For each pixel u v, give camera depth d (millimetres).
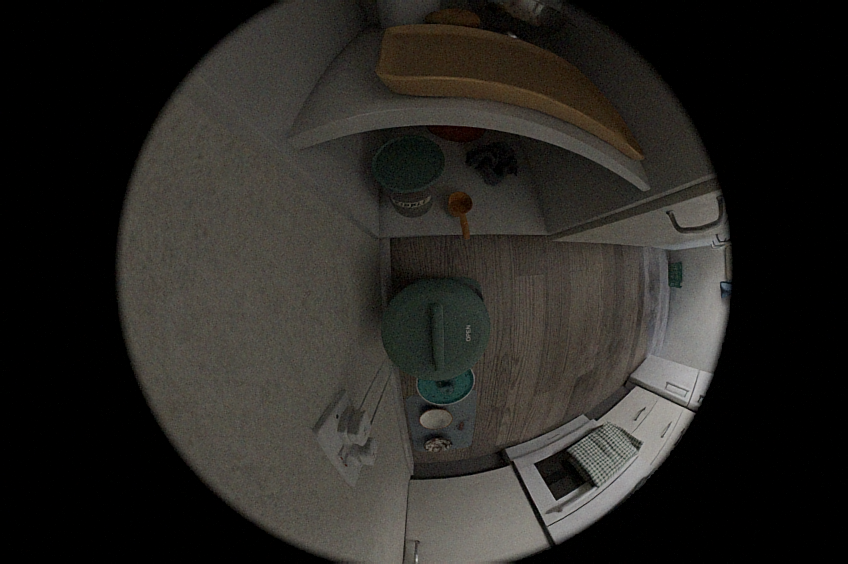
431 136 424
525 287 576
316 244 176
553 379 561
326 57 74
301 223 146
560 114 73
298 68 52
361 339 295
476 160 393
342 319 230
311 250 166
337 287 225
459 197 401
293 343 120
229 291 62
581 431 388
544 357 566
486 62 82
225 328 54
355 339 267
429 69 80
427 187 257
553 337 569
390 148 254
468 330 262
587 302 574
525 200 418
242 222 73
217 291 52
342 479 92
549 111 75
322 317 178
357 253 313
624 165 83
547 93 80
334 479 81
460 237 582
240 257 73
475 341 262
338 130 91
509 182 419
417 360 260
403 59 81
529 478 265
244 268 77
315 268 173
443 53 82
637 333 564
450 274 578
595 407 539
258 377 70
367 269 371
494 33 71
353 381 227
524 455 417
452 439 548
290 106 71
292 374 107
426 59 81
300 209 142
